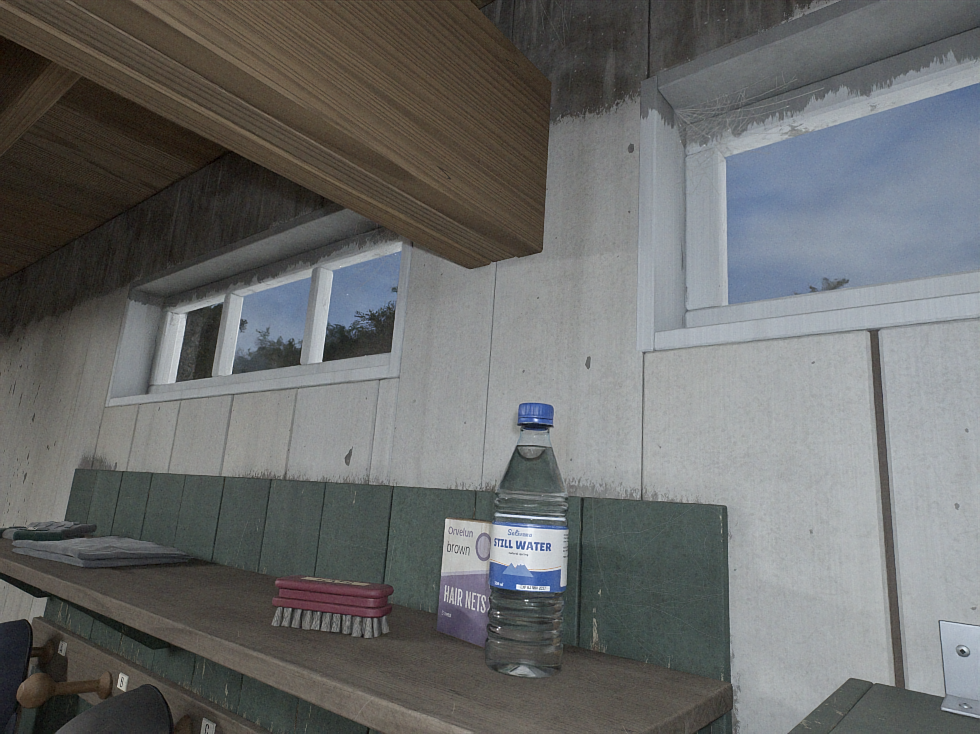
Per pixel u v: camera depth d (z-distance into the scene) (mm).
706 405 583
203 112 511
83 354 1691
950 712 395
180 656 1032
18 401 1971
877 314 509
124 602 659
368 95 544
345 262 1169
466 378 784
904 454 480
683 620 539
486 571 571
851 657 474
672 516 564
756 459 546
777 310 636
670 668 538
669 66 689
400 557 766
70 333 1796
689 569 545
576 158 745
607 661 542
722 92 690
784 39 611
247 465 1062
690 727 431
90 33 431
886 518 485
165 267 1466
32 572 837
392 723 393
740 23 646
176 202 1502
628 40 733
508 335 755
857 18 579
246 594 750
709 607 528
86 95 1209
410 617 675
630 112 709
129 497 1283
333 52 517
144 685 923
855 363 513
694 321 689
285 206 1167
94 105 1240
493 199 674
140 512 1237
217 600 701
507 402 734
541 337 722
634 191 683
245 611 650
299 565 887
